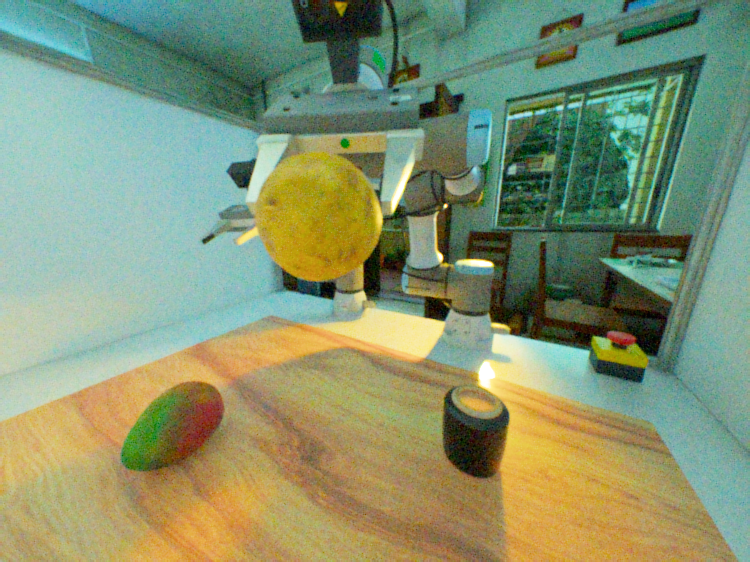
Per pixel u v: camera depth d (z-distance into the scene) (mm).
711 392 424
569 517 276
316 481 315
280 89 3519
